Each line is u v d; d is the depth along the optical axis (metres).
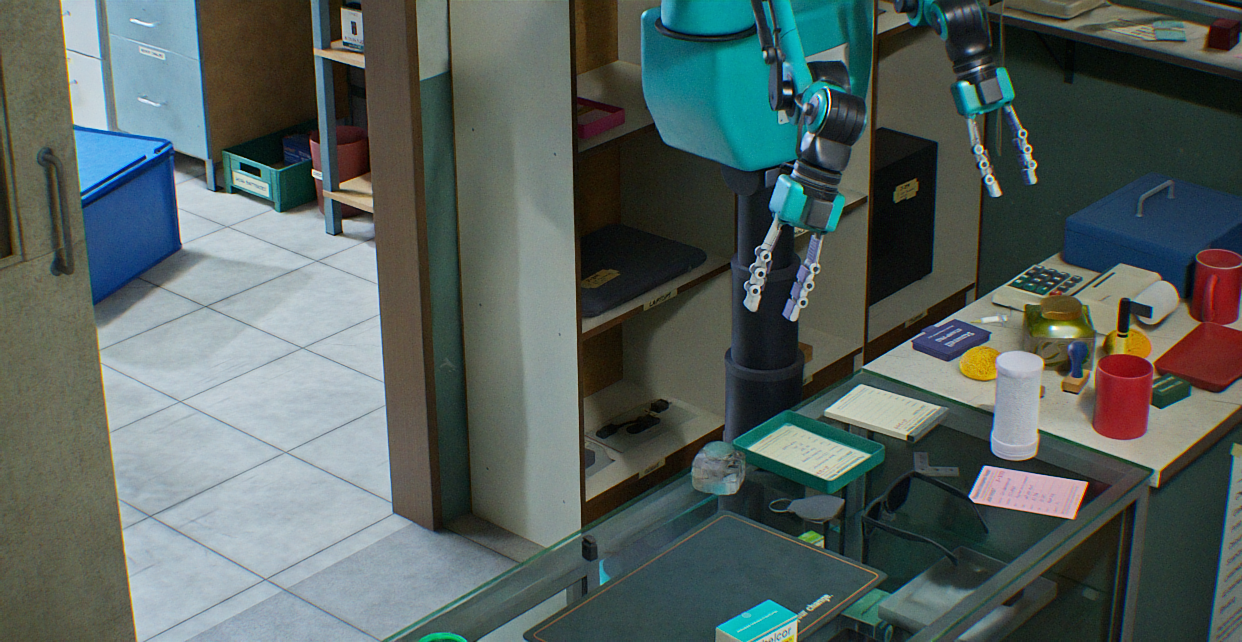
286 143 6.619
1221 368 3.212
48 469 3.802
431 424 4.591
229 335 5.638
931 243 5.473
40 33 3.545
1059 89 5.145
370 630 4.337
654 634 2.607
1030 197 5.306
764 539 2.804
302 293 5.871
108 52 6.802
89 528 3.908
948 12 3.197
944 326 3.351
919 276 5.471
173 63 6.496
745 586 2.700
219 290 5.905
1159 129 4.983
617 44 4.702
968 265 5.478
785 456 2.999
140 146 6.038
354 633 4.328
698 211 4.695
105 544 3.947
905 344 3.331
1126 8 4.915
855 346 5.150
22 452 3.748
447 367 4.590
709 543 2.799
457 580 4.505
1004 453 2.982
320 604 4.430
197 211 6.445
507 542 4.642
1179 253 3.427
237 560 4.597
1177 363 3.231
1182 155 4.961
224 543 4.664
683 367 4.879
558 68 4.135
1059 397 3.151
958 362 3.268
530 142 4.254
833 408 3.120
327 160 6.146
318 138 6.384
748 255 3.742
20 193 3.602
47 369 3.743
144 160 5.933
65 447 3.818
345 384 5.358
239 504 4.819
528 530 4.640
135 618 4.391
